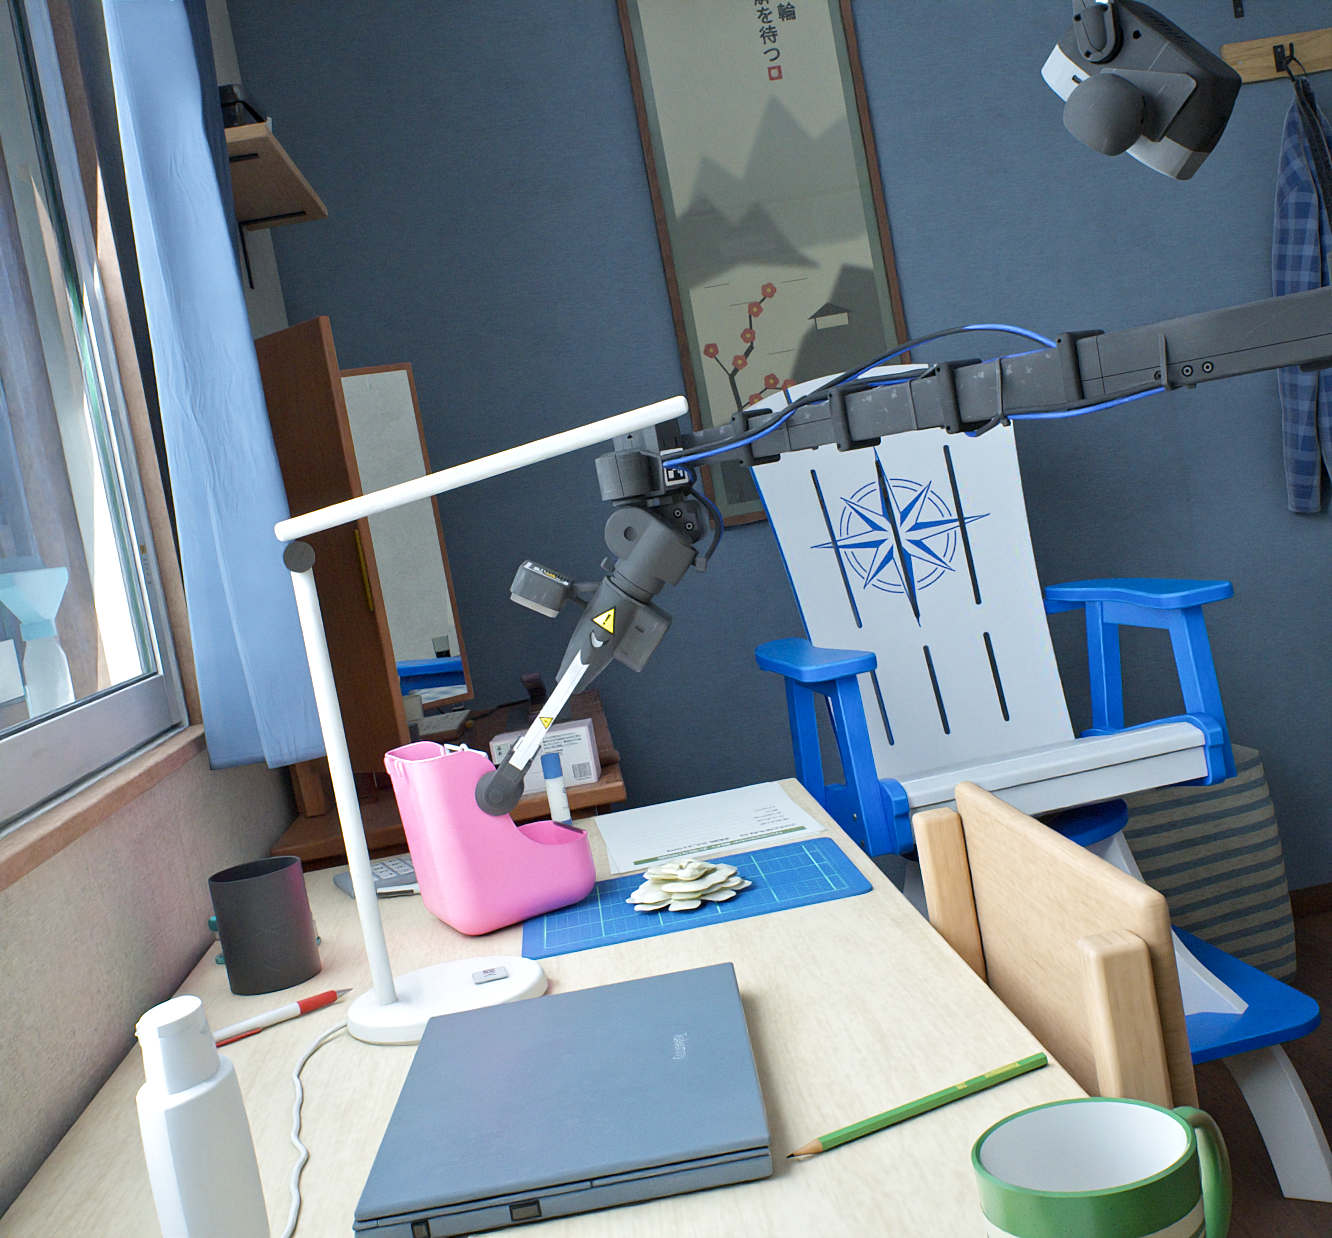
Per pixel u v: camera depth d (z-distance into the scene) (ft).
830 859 4.778
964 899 3.993
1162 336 3.601
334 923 5.156
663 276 10.023
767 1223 2.551
